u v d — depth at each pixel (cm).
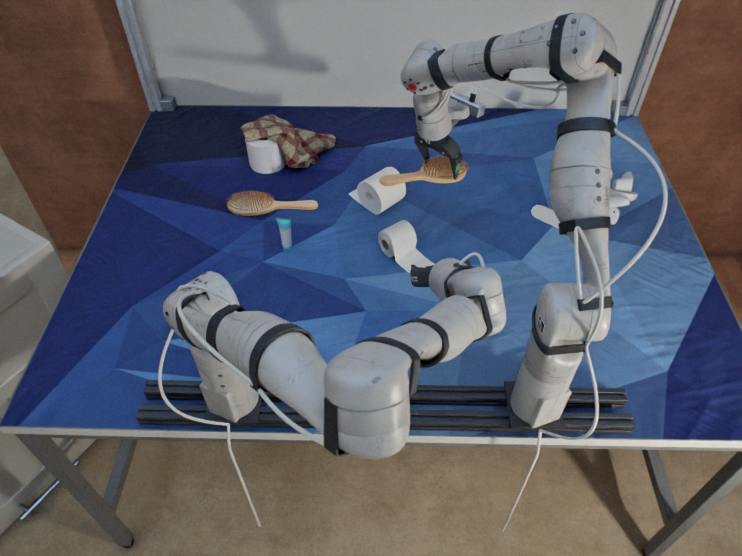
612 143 180.9
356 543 174.8
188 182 169.0
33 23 182.9
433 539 175.4
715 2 175.0
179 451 194.3
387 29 175.5
